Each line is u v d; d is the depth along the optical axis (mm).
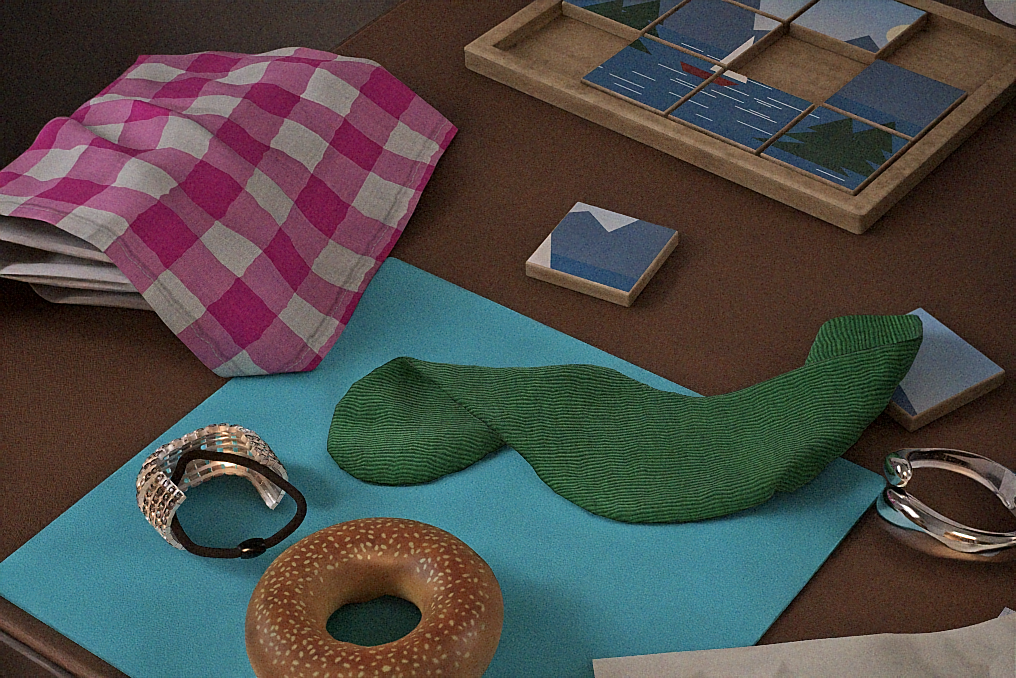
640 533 861
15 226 942
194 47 1886
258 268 956
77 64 2021
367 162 1050
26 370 959
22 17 2035
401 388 929
